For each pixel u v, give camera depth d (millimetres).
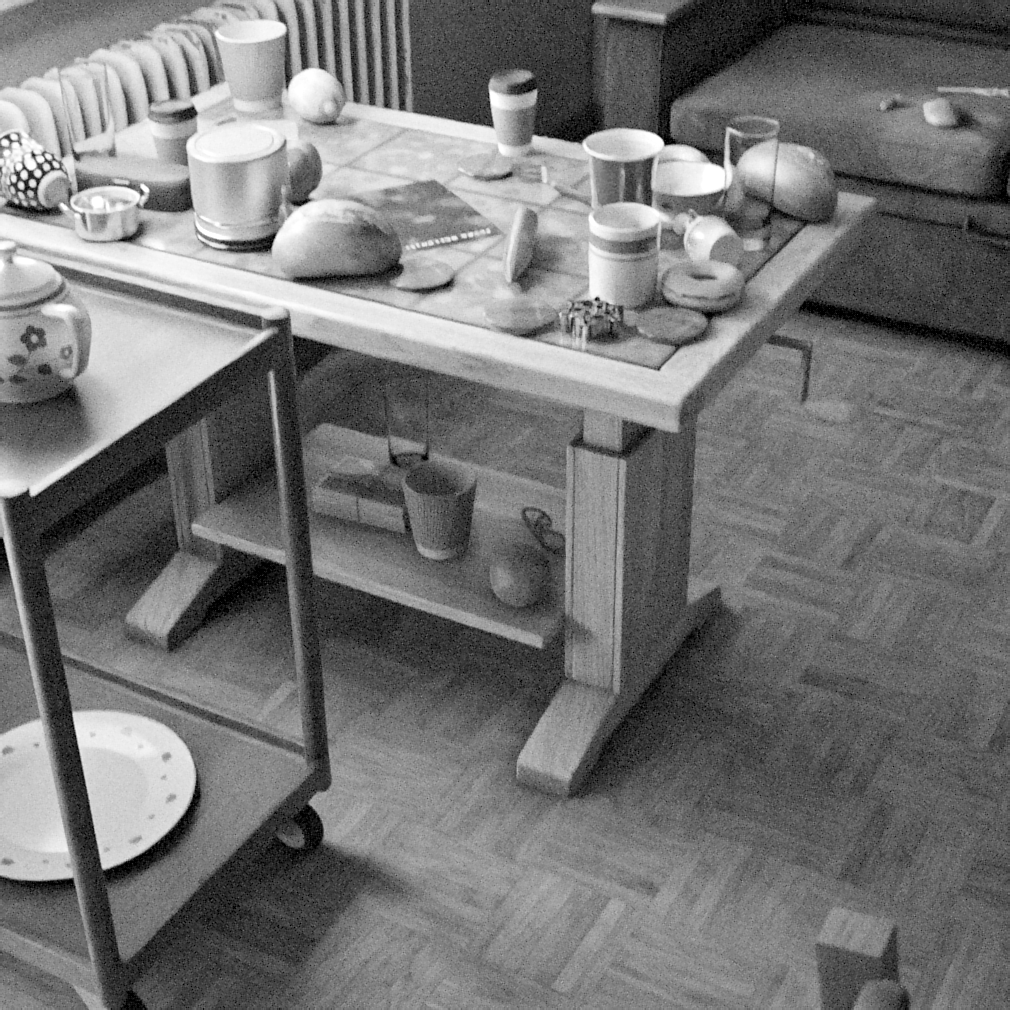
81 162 2206
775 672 2414
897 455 2921
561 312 1914
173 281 2013
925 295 3150
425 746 2286
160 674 2425
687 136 3200
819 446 2950
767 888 2055
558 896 2048
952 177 2981
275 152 2022
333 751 2279
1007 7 3433
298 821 2074
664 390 1753
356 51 3054
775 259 2028
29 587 1491
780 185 2096
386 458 2581
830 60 3337
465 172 2258
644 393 1754
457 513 2302
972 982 1927
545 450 2949
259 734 2097
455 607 2250
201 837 1961
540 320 1875
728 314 1902
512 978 1939
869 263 3175
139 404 1637
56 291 1612
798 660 2437
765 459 2915
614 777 2229
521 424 3027
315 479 2531
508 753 2272
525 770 2208
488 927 2006
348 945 1985
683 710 2344
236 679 2414
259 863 2101
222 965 1960
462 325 1887
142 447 1573
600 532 2136
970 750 2266
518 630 2207
